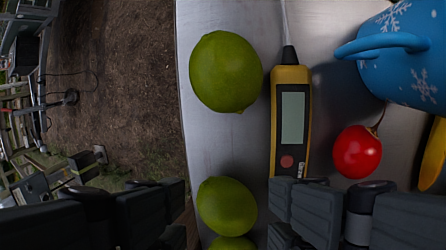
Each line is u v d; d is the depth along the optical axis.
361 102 0.141
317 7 0.131
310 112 0.143
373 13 0.112
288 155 0.149
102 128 1.464
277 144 0.152
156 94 1.214
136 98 1.270
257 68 0.124
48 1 0.648
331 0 0.124
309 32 0.140
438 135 0.092
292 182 0.069
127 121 1.349
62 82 1.542
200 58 0.119
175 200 0.075
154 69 1.174
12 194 0.518
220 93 0.123
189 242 0.266
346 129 0.133
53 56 1.527
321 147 0.163
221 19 0.159
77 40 1.336
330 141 0.159
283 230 0.074
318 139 0.162
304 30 0.141
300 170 0.152
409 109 0.121
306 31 0.141
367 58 0.104
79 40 1.327
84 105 1.479
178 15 0.168
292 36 0.146
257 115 0.174
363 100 0.140
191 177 0.212
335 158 0.134
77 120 1.573
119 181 1.573
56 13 0.764
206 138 0.194
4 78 2.872
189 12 0.165
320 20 0.134
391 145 0.138
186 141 0.201
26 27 0.662
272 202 0.087
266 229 0.204
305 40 0.144
